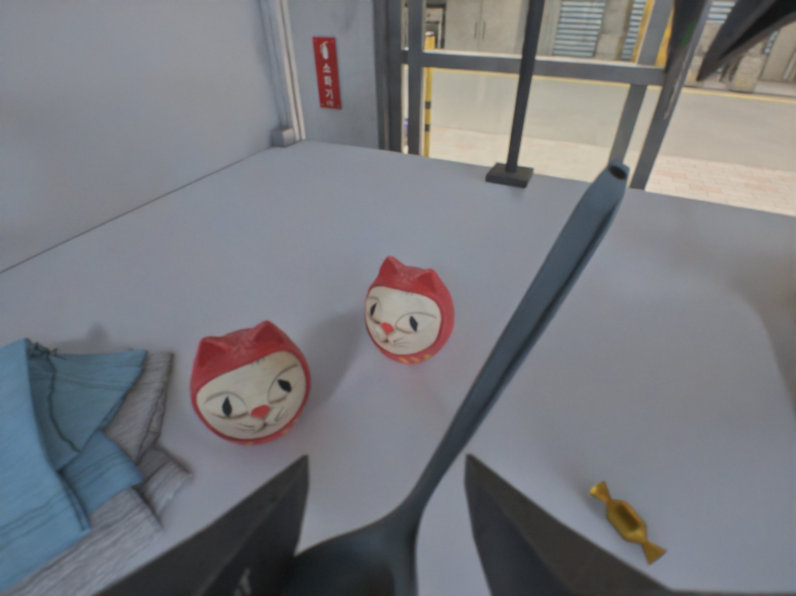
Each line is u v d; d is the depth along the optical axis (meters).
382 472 0.241
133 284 0.389
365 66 1.522
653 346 0.326
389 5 1.434
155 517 0.211
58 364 0.272
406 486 0.234
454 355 0.317
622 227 0.486
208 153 0.601
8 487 0.197
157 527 0.208
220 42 0.570
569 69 1.314
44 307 0.360
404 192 0.562
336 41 1.508
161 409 0.270
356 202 0.536
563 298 0.130
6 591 0.178
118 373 0.279
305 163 0.651
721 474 0.240
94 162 0.460
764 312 0.361
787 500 0.227
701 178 2.980
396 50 1.513
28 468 0.203
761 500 0.227
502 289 0.386
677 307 0.366
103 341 0.326
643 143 1.364
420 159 0.668
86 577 0.188
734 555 0.204
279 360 0.229
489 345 0.326
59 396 0.246
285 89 0.679
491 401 0.118
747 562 0.202
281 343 0.234
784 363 0.311
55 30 0.394
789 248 0.452
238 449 0.252
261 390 0.219
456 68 1.438
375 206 0.526
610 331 0.340
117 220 0.494
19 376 0.250
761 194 2.764
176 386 0.291
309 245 0.448
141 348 0.321
